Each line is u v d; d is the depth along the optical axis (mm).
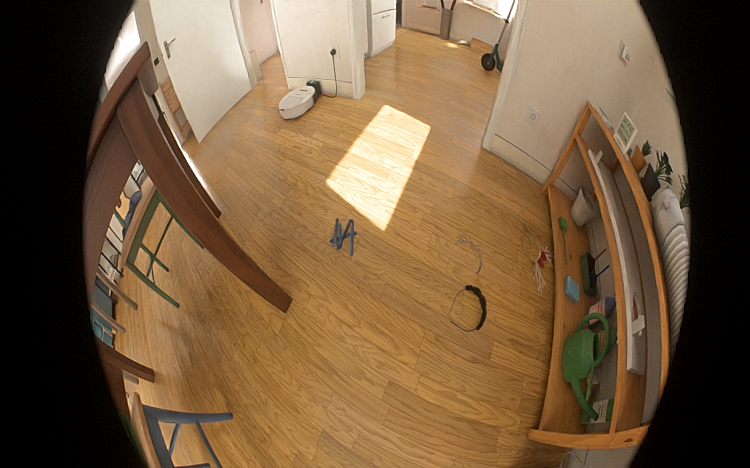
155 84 159
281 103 1166
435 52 1937
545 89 596
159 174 127
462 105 1263
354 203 825
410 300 635
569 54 401
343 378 514
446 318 602
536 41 488
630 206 307
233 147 1111
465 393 480
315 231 761
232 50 1205
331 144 1021
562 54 429
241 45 1305
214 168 1018
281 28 1043
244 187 897
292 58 1232
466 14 2070
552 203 738
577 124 523
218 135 1260
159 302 501
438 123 1121
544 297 601
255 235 750
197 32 700
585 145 501
